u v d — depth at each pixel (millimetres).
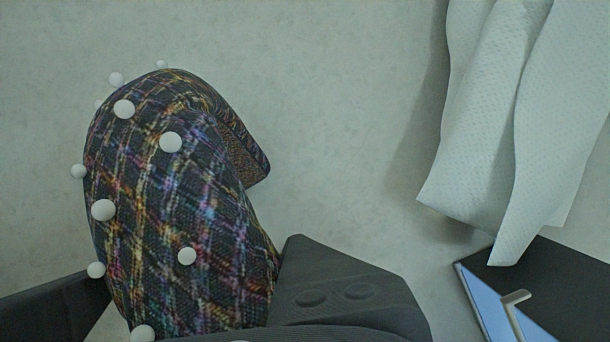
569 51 225
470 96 237
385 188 299
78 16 284
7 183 287
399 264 303
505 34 233
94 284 124
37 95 285
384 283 68
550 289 224
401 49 293
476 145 231
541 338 207
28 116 286
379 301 62
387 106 295
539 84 230
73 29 284
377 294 65
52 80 285
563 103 231
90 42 284
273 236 297
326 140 295
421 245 303
